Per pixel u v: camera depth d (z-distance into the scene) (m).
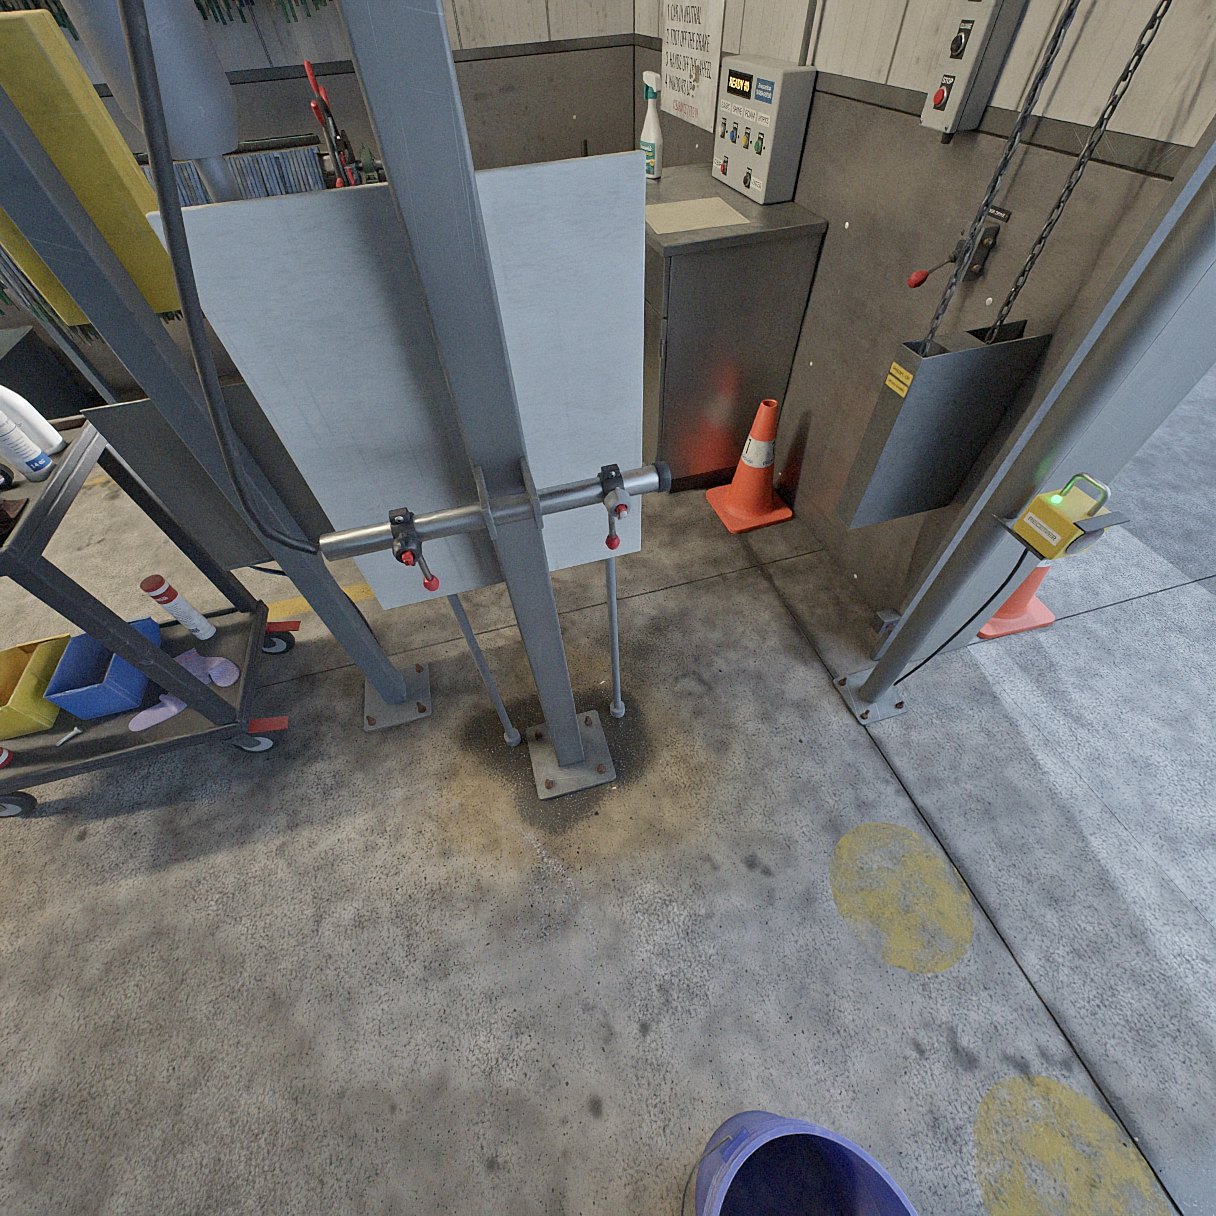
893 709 1.519
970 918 1.195
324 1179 0.983
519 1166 0.982
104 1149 1.023
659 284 1.568
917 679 1.588
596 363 0.686
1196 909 1.186
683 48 2.053
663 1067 1.060
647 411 1.983
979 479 1.242
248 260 0.513
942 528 1.384
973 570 1.084
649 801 1.396
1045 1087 1.014
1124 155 0.844
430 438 0.703
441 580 0.903
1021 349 1.018
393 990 1.162
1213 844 1.267
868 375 1.513
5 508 0.954
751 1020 1.100
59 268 0.679
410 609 1.861
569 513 0.867
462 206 0.467
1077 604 1.736
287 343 0.575
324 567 1.209
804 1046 1.070
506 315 0.613
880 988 1.123
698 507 2.132
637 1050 1.078
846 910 1.216
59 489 0.988
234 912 1.276
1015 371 1.057
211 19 2.106
